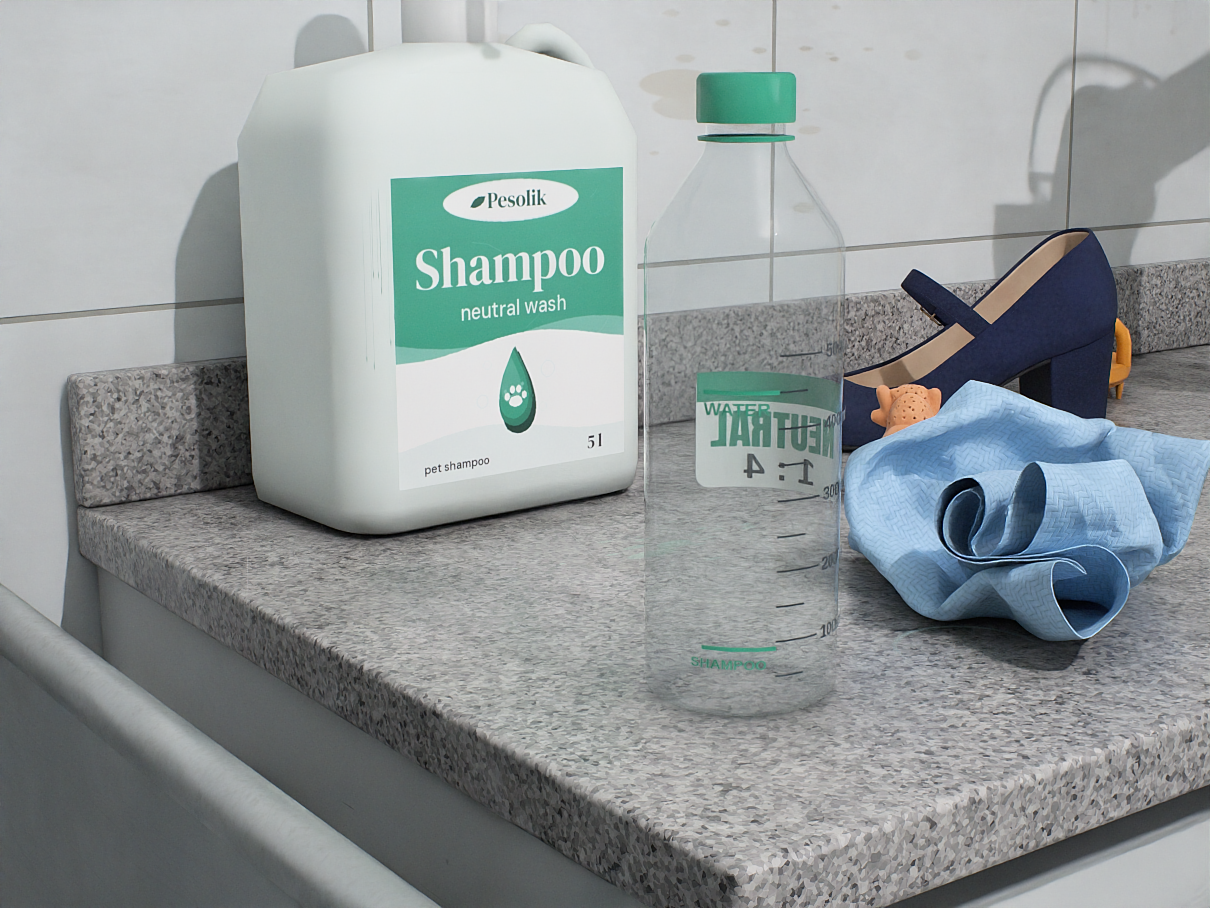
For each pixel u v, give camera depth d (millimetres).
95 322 952
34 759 722
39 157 920
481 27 892
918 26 1259
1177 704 646
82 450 937
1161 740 623
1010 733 619
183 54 955
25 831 748
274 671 767
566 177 904
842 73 1225
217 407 975
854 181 1248
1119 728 623
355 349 855
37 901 747
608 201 923
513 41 959
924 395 934
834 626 645
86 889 688
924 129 1279
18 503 945
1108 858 654
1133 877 665
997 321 1084
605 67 1112
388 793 714
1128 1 1382
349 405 862
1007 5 1306
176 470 968
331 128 841
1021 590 687
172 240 969
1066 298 1085
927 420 786
